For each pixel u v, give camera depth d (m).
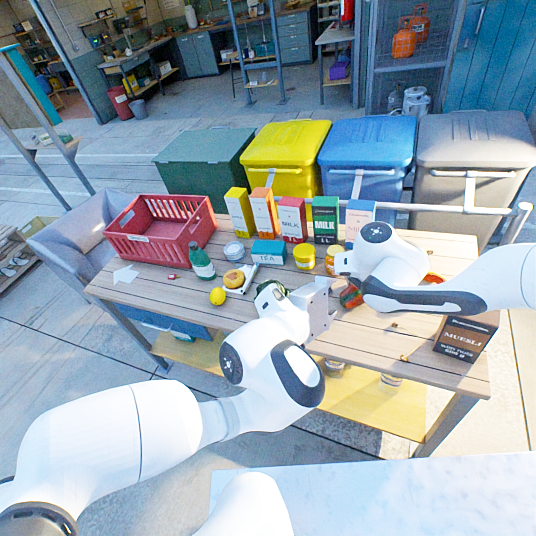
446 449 1.375
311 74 5.581
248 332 0.508
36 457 0.293
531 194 2.359
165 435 0.344
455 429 1.420
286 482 0.759
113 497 1.516
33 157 3.331
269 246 1.219
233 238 1.413
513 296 0.488
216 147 2.082
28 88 2.581
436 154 1.427
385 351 0.898
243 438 1.580
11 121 2.989
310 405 0.465
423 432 1.220
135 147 4.845
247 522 0.412
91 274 1.834
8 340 2.431
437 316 0.941
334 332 0.975
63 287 2.755
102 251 2.147
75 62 5.412
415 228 1.750
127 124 5.784
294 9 5.550
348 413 1.324
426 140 1.527
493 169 1.361
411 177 2.624
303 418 1.587
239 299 1.151
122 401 0.348
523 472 0.682
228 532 0.398
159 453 0.339
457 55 2.399
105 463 0.310
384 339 0.925
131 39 6.390
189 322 1.168
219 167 1.972
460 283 0.539
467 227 1.624
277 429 0.530
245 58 6.561
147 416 0.344
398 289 0.640
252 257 1.243
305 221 1.245
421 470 0.721
